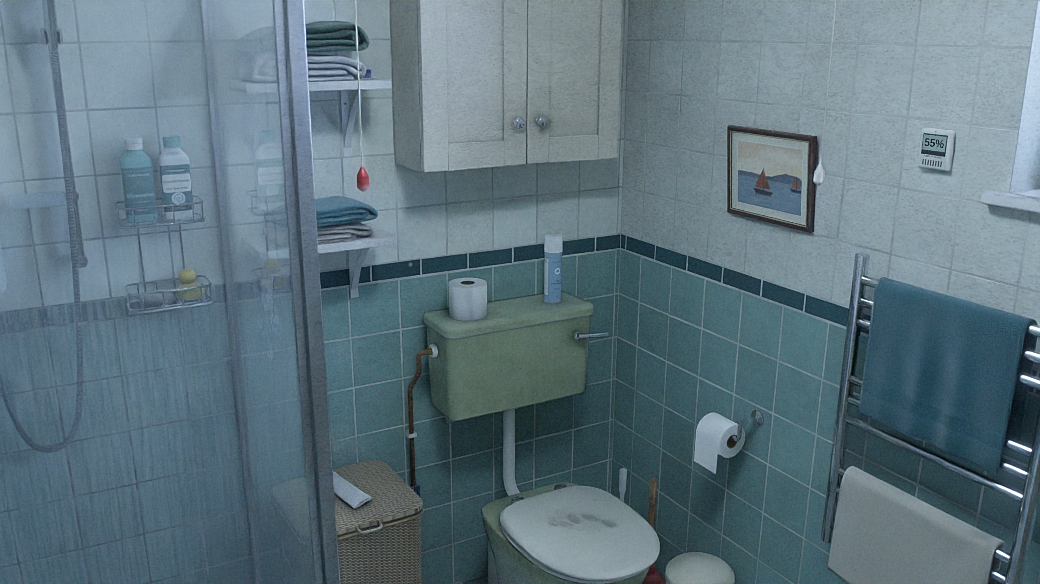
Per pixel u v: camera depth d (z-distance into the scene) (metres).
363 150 2.400
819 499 2.290
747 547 2.566
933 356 1.818
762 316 2.384
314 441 1.673
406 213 2.510
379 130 2.408
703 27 2.426
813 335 2.233
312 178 1.534
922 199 1.901
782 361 2.341
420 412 2.701
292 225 1.544
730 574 2.533
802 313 2.256
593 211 2.830
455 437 2.788
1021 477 1.691
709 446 2.472
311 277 1.579
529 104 2.389
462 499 2.864
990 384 1.712
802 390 2.292
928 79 1.846
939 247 1.881
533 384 2.643
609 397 3.063
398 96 2.365
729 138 2.353
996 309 1.699
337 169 2.377
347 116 2.350
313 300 1.592
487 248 2.671
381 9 2.325
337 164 2.373
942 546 1.854
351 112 2.286
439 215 2.563
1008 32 1.679
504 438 2.753
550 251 2.637
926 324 1.821
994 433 1.716
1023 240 1.713
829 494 2.133
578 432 3.034
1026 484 1.679
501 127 2.374
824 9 2.058
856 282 1.976
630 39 2.719
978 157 1.773
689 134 2.541
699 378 2.655
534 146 2.430
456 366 2.491
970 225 1.810
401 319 2.588
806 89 2.141
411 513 2.346
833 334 2.174
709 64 2.427
